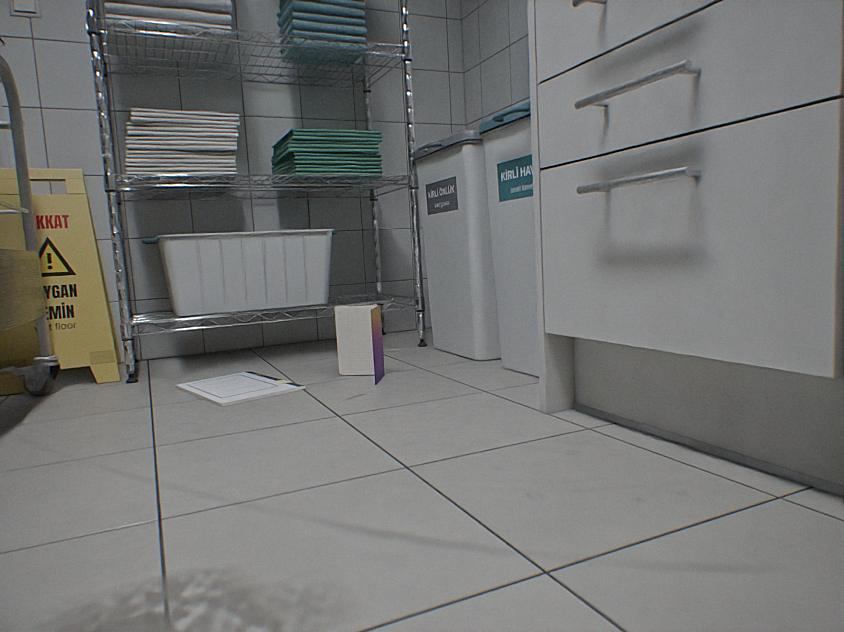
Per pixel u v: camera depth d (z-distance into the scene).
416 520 0.696
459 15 2.368
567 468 0.832
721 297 0.746
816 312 0.643
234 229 2.083
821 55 0.614
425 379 1.461
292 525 0.701
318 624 0.509
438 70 2.351
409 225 2.353
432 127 2.359
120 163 1.925
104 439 1.095
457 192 1.636
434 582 0.564
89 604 0.558
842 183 0.614
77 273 1.650
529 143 1.322
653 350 0.941
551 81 1.001
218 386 1.473
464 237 1.631
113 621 0.527
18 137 1.436
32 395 1.525
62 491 0.848
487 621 0.501
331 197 2.193
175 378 1.648
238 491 0.813
